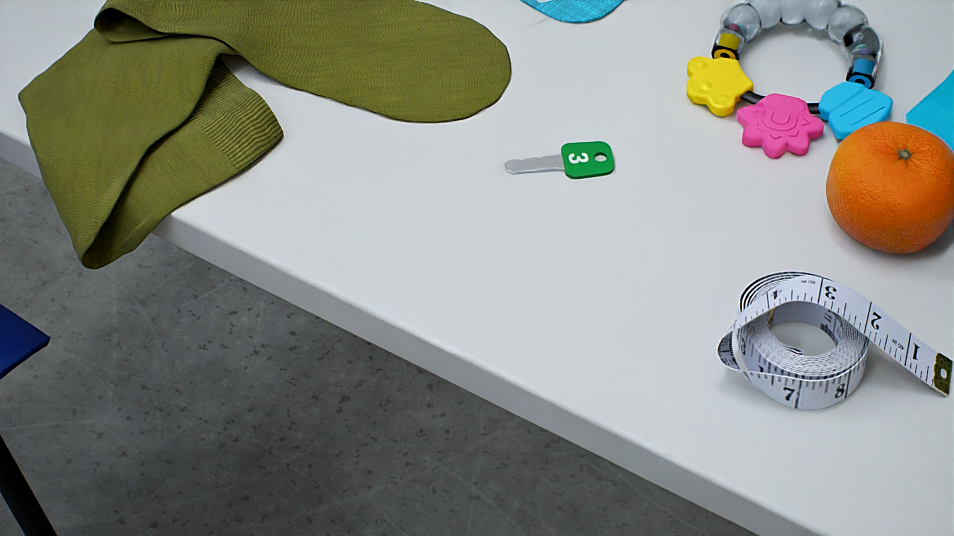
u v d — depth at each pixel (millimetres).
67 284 2096
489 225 1131
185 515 1929
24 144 1172
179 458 1967
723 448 1042
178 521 1925
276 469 1960
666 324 1090
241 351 2044
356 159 1161
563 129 1174
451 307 1097
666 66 1204
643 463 1053
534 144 1167
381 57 1206
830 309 1039
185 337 2055
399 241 1125
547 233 1128
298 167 1157
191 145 1160
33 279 2100
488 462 1964
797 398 1051
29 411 2001
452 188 1148
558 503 1936
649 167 1157
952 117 1173
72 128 1165
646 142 1168
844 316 1041
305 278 1110
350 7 1228
